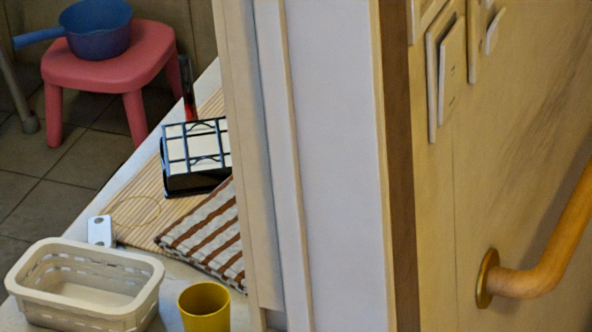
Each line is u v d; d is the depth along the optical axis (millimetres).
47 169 3538
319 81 1352
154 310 1892
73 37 3464
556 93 1942
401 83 1395
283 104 1365
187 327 1821
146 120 3665
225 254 1955
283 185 1417
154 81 3766
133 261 1901
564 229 1825
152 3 3637
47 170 3534
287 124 1376
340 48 1323
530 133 1861
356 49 1317
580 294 2276
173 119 2241
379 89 1347
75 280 1955
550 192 2003
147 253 2003
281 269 1493
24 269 1908
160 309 1914
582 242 2227
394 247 1456
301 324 1505
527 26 1768
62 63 3505
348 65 1330
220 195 2041
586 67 2063
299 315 1499
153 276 1869
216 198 2037
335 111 1362
